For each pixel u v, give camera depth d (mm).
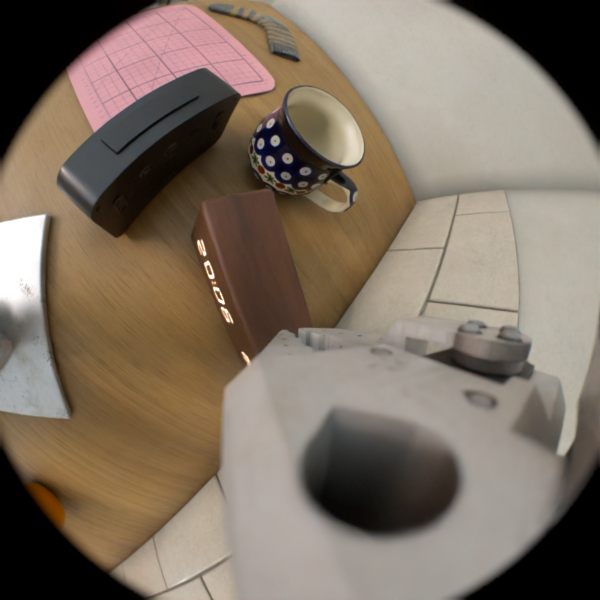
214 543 92
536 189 161
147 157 70
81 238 89
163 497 129
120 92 64
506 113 114
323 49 189
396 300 216
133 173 70
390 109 253
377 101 252
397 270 252
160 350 140
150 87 81
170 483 137
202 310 159
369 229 276
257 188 174
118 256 112
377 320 213
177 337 148
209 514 124
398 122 267
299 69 170
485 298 142
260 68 138
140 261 124
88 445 87
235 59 117
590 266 60
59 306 81
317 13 107
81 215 85
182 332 150
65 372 83
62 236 77
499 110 119
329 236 232
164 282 138
